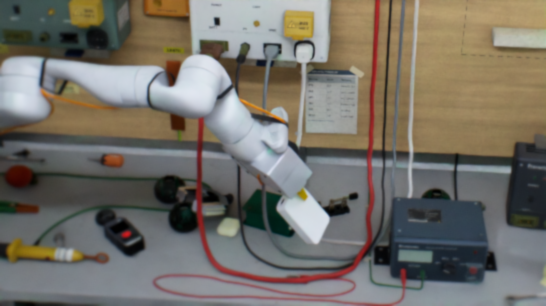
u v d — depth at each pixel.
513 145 1.959
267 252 1.709
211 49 1.649
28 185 1.891
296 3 1.640
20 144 2.101
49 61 1.284
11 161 1.977
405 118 1.935
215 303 1.575
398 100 1.912
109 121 1.969
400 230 1.622
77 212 1.798
